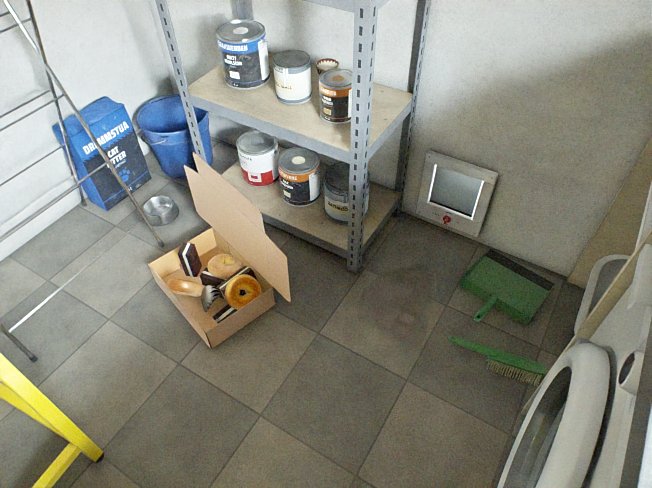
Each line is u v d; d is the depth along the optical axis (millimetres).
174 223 1847
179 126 2090
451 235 1788
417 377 1413
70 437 1123
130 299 1612
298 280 1657
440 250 1740
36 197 1772
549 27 1180
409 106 1477
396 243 1765
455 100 1443
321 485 1221
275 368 1438
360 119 1210
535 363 1374
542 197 1501
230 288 1472
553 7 1147
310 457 1267
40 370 1443
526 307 1567
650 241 797
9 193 1677
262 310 1556
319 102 1471
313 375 1421
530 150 1419
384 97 1485
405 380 1407
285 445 1288
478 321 1479
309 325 1536
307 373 1426
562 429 671
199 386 1403
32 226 1785
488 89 1366
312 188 1712
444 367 1434
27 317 1426
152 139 1867
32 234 1798
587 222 1475
